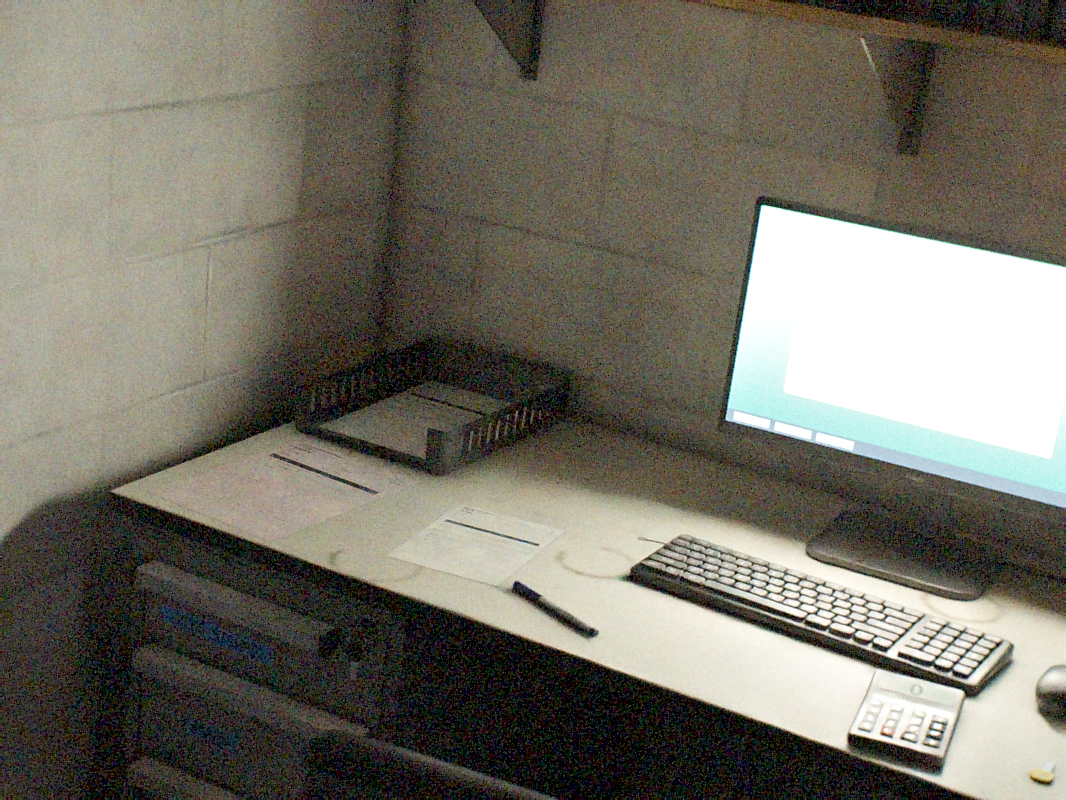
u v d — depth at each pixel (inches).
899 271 91.85
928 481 93.02
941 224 97.31
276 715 90.74
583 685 106.81
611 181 106.53
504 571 88.83
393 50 110.71
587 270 108.62
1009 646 85.00
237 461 98.69
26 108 86.28
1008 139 94.57
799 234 93.84
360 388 108.86
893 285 92.11
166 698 96.21
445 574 87.84
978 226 96.34
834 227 92.96
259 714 91.30
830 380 94.40
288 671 91.52
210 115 97.73
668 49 102.92
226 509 92.41
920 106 96.36
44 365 91.60
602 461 104.59
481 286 112.57
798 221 93.75
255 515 92.08
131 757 98.52
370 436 103.89
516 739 100.81
